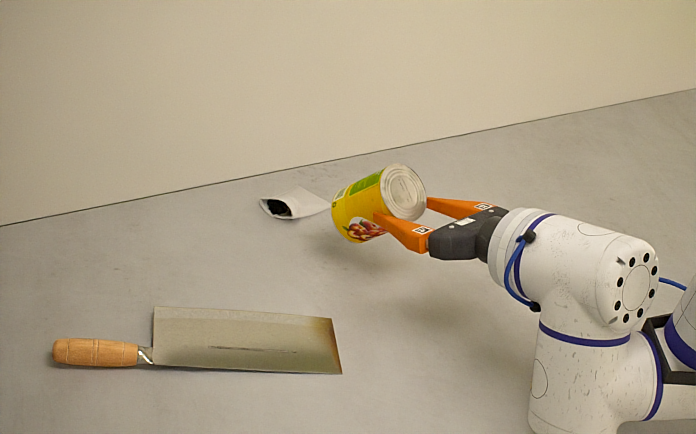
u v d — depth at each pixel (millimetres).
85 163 1472
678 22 2103
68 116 1420
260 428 1229
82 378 1242
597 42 1988
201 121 1551
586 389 1210
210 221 1542
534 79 1936
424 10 1696
